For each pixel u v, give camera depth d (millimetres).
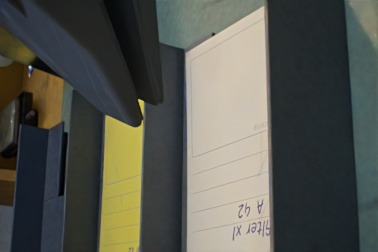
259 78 379
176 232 421
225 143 397
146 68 150
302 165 324
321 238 320
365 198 337
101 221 522
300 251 310
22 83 1542
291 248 307
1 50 553
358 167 344
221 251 382
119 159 513
